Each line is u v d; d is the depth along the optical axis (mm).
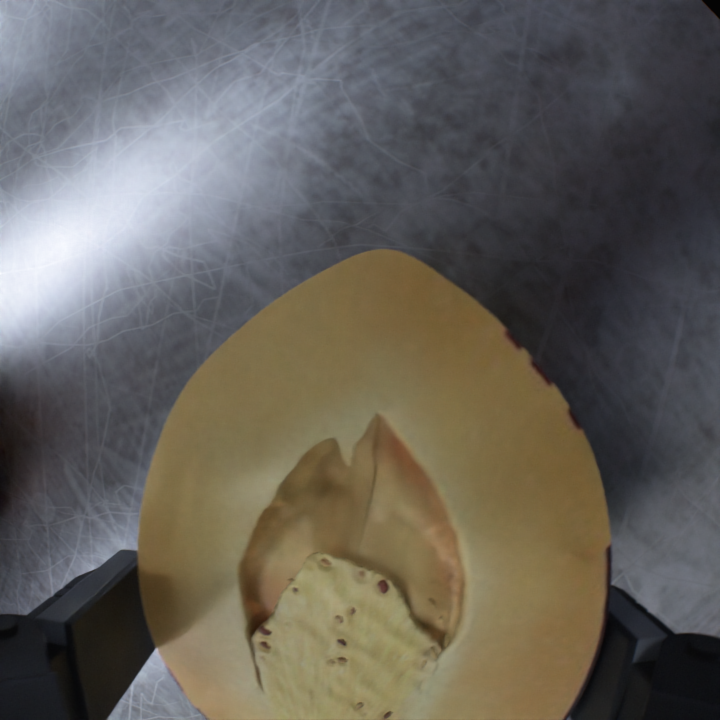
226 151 104
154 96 106
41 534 159
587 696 69
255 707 93
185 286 116
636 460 89
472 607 71
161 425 129
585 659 67
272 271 108
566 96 77
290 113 97
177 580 91
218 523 84
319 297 68
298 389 73
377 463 78
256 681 91
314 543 81
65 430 142
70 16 108
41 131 120
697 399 82
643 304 82
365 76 89
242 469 79
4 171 128
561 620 67
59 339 134
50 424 144
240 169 104
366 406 70
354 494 82
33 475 153
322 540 81
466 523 68
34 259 131
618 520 93
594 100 75
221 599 89
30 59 115
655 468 88
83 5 105
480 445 65
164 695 159
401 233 96
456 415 65
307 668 86
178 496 86
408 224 95
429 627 78
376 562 78
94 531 149
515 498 65
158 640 98
